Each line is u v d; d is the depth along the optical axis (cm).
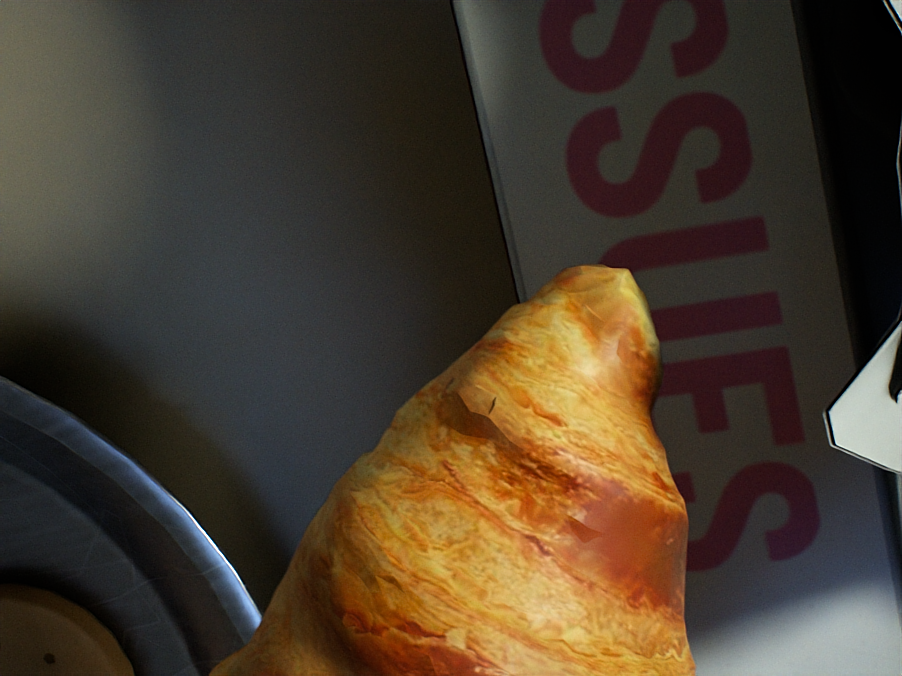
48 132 35.1
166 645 37.6
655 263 27.7
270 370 35.9
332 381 35.8
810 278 27.4
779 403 28.1
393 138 34.1
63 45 34.6
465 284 34.8
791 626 29.1
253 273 35.4
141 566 37.0
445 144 34.0
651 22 26.7
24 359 36.6
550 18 26.9
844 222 27.5
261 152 34.6
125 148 35.0
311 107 34.2
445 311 35.0
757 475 28.5
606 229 27.7
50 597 37.2
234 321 35.7
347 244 34.9
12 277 36.1
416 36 33.5
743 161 27.1
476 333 35.0
